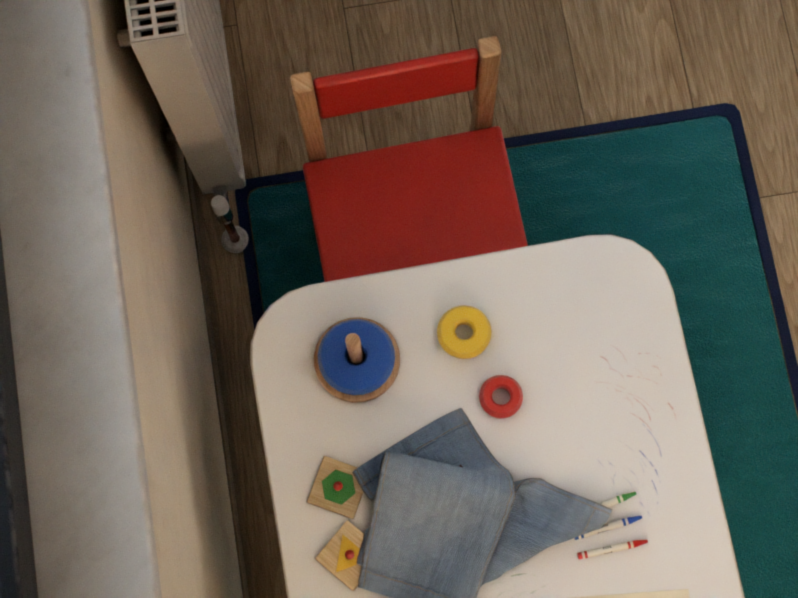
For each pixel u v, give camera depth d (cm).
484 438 187.5
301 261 246.7
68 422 142.2
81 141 148.8
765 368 241.8
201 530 194.0
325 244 216.7
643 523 184.8
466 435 187.3
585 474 186.3
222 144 215.7
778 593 233.5
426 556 183.3
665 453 186.8
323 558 183.5
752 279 245.3
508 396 188.7
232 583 218.2
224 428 237.4
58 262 145.9
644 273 192.3
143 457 142.7
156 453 167.1
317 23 257.0
